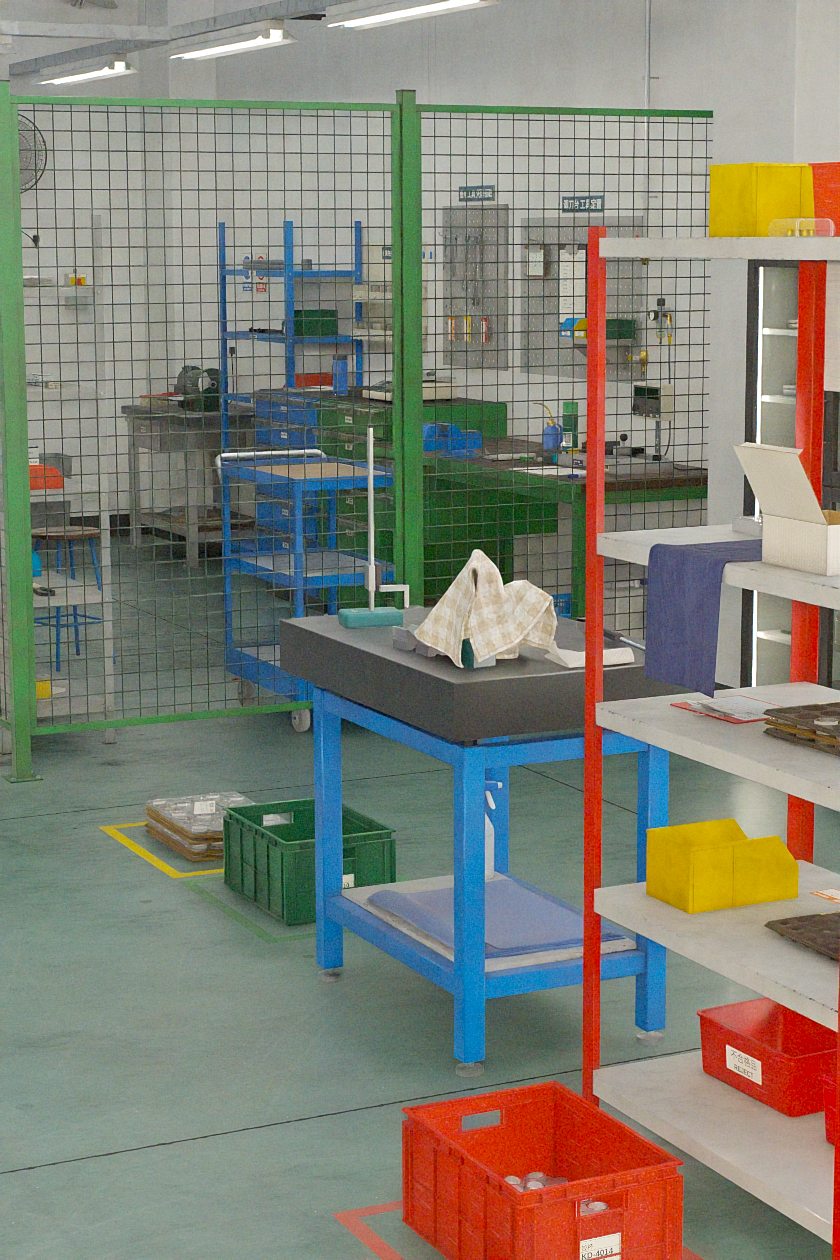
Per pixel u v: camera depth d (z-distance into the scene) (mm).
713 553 4096
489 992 4943
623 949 5123
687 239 4024
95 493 8068
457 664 4888
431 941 5156
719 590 4002
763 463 3889
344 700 5364
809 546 3875
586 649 4435
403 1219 4195
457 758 4857
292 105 7757
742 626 7985
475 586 4833
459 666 4885
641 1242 3913
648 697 4510
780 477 3867
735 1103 4400
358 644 5171
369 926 5334
